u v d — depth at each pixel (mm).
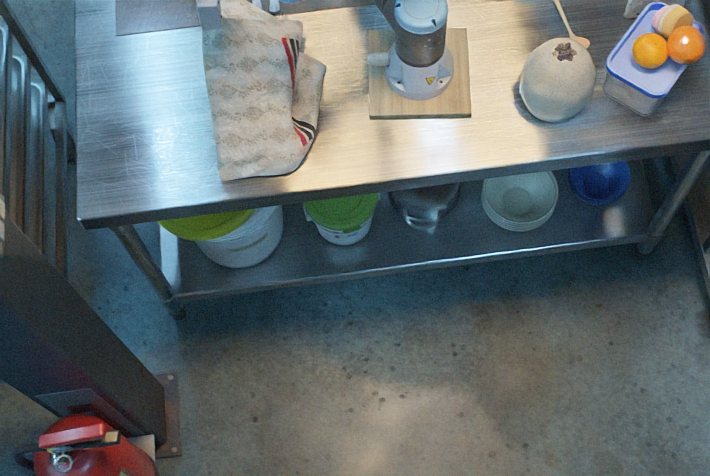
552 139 1778
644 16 1783
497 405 2295
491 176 1795
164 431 2264
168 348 2376
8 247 1380
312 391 2323
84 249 2486
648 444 2248
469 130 1791
